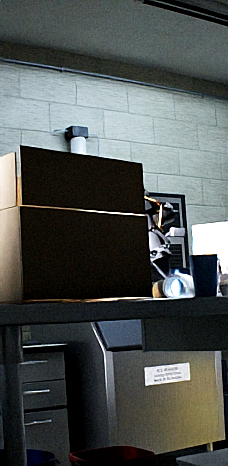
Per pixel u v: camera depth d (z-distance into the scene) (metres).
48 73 4.309
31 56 4.256
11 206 1.393
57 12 3.806
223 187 5.023
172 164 4.777
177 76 4.930
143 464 1.871
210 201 4.928
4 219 1.409
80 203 1.479
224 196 5.015
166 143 4.774
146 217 1.609
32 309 1.246
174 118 4.851
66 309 1.286
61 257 1.424
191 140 4.912
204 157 4.959
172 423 3.473
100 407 3.321
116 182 1.560
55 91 4.320
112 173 1.555
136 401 3.368
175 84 4.907
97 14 3.867
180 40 4.315
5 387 1.234
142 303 1.387
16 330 1.250
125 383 3.348
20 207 1.372
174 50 4.482
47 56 4.323
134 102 4.668
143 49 4.440
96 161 1.528
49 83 4.303
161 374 3.478
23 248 1.363
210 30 4.171
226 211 5.004
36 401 3.290
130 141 4.598
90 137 4.420
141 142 4.650
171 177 4.754
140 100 4.700
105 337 3.329
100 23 3.994
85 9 3.790
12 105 4.130
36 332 3.877
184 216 3.995
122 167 1.579
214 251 2.340
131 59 4.609
